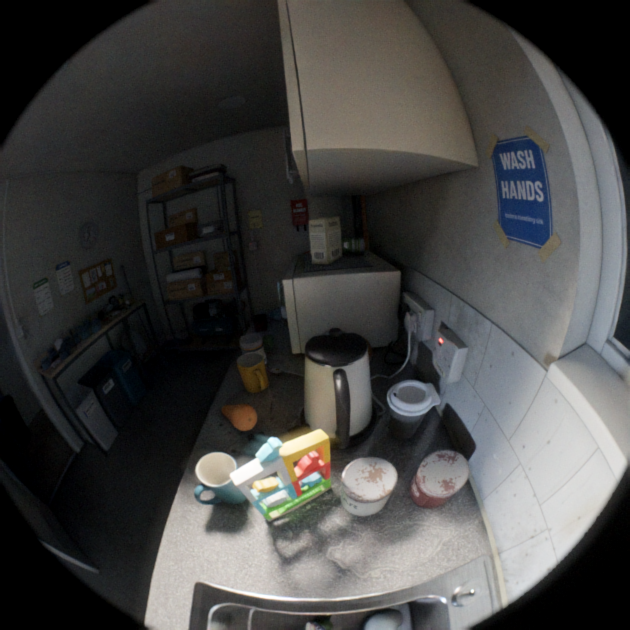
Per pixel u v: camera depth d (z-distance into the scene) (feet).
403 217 2.224
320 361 1.324
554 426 0.418
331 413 1.407
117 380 5.257
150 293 9.039
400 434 1.423
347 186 2.270
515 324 0.816
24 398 2.916
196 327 8.518
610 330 0.286
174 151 6.397
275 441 0.821
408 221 2.112
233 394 2.138
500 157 0.621
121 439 4.300
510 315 0.856
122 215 6.598
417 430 1.511
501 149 0.584
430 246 1.738
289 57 0.610
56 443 2.936
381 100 0.730
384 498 0.864
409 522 0.833
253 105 4.554
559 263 0.465
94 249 5.281
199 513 0.950
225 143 6.781
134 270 7.828
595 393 0.234
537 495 0.329
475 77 0.400
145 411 5.561
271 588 0.486
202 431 1.676
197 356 8.600
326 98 0.745
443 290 1.575
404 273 2.407
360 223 6.373
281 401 2.023
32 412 3.213
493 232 0.901
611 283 0.249
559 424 0.390
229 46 1.585
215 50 1.587
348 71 0.653
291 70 0.660
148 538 1.862
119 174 5.730
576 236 0.327
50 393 2.790
